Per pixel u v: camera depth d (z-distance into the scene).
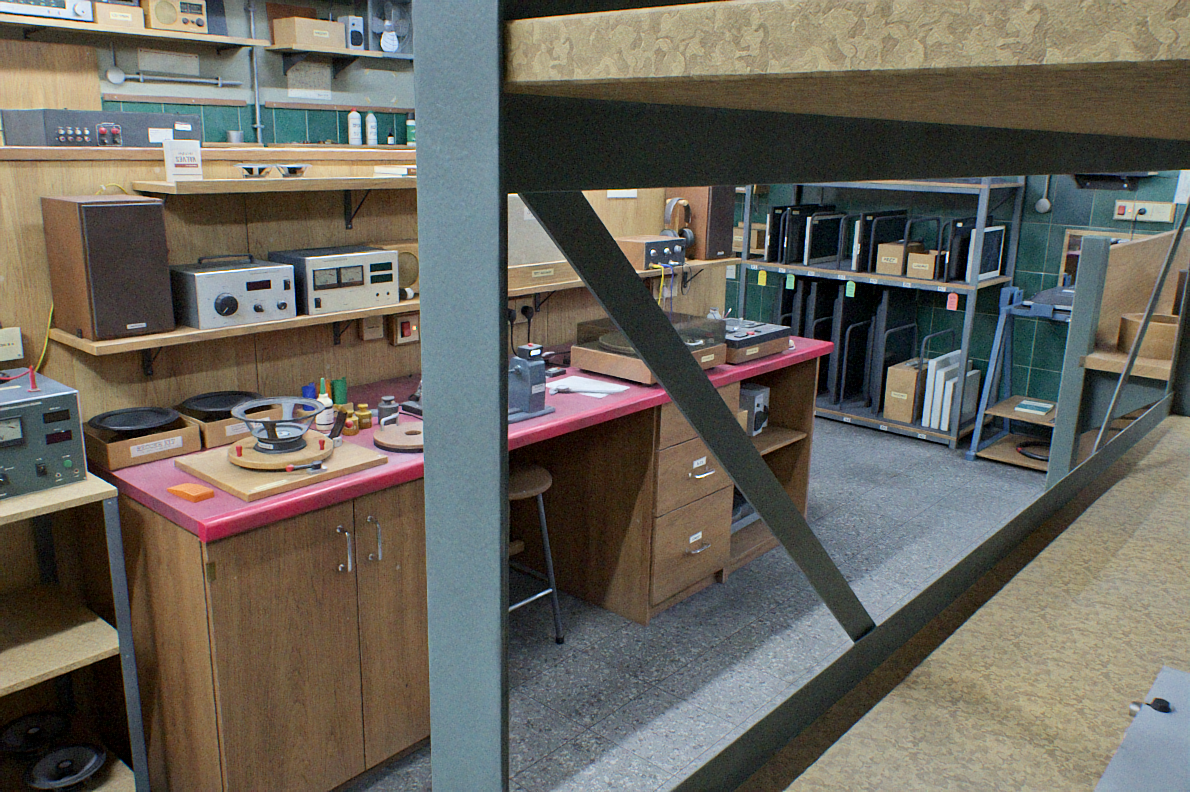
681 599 3.446
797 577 3.655
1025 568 0.761
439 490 0.296
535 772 2.495
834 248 5.991
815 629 3.265
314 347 2.846
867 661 0.598
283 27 4.938
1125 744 0.462
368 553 2.263
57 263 2.206
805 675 2.980
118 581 2.069
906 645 0.639
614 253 0.350
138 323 2.210
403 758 2.539
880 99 0.280
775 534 0.485
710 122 0.371
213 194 2.528
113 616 2.353
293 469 2.100
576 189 0.322
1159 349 1.312
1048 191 5.261
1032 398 5.319
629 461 3.169
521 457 3.519
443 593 0.304
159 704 2.256
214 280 2.312
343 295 2.594
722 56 0.207
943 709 0.567
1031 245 5.369
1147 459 1.039
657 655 3.077
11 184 2.171
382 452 2.356
